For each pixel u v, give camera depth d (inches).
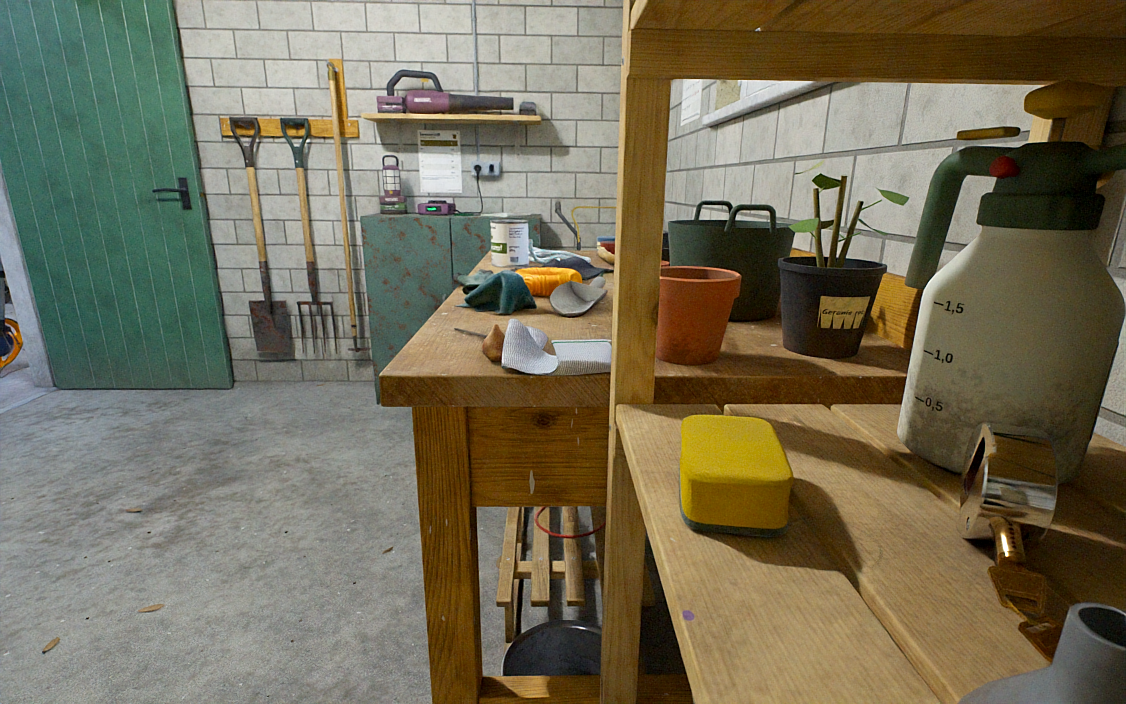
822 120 43.04
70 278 115.53
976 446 14.72
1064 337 15.44
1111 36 19.07
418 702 49.67
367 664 53.51
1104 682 7.72
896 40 19.05
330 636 56.75
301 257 121.19
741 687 10.13
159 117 107.66
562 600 62.03
